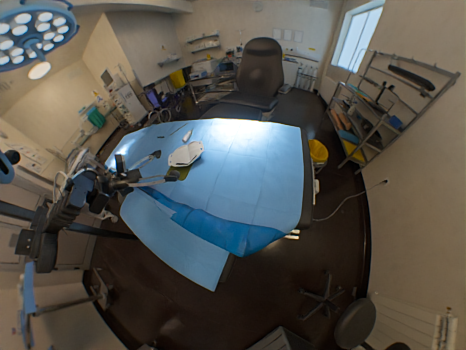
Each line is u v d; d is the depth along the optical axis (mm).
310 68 2054
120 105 1615
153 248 264
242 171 434
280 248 908
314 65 1914
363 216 883
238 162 458
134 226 296
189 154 496
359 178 1099
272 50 794
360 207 945
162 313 557
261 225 313
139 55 1179
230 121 589
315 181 468
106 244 892
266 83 1178
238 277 809
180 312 595
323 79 2010
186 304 652
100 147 2242
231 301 686
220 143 519
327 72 1747
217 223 304
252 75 1166
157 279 765
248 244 261
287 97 2263
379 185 716
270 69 1009
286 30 1303
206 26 1474
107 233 310
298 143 463
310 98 2318
